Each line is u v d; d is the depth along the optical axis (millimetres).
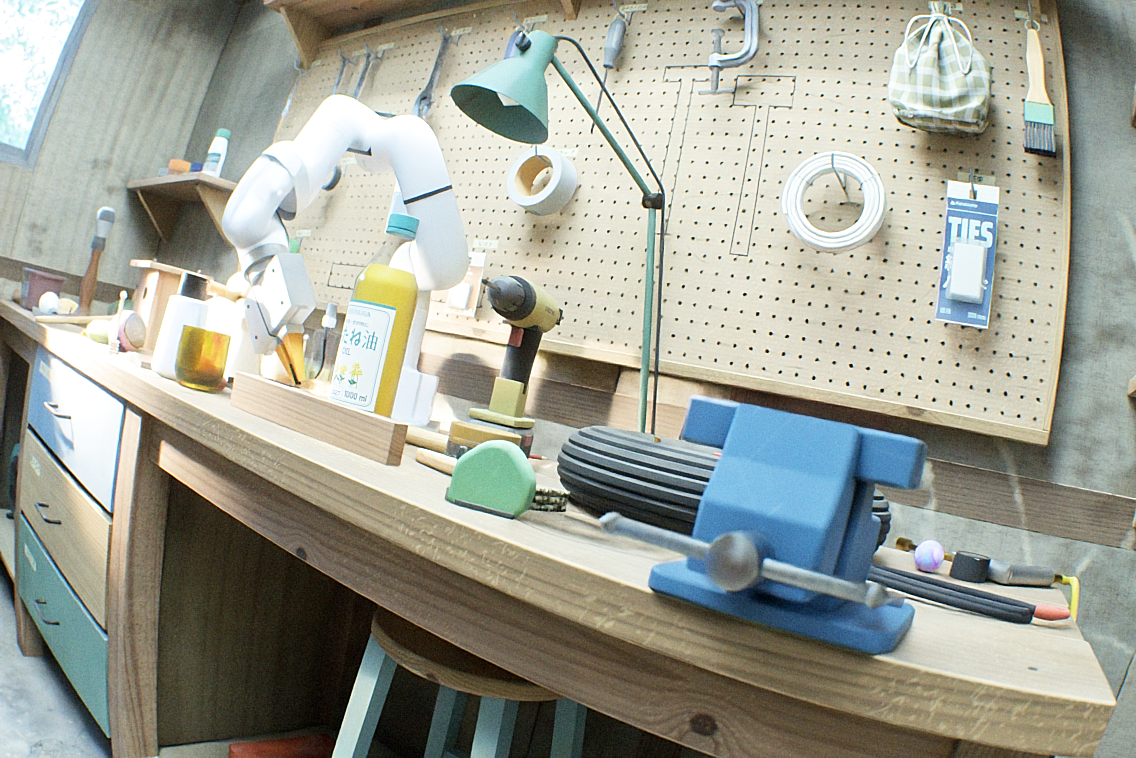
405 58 1588
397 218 880
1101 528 745
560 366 1264
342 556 685
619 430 882
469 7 1491
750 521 384
